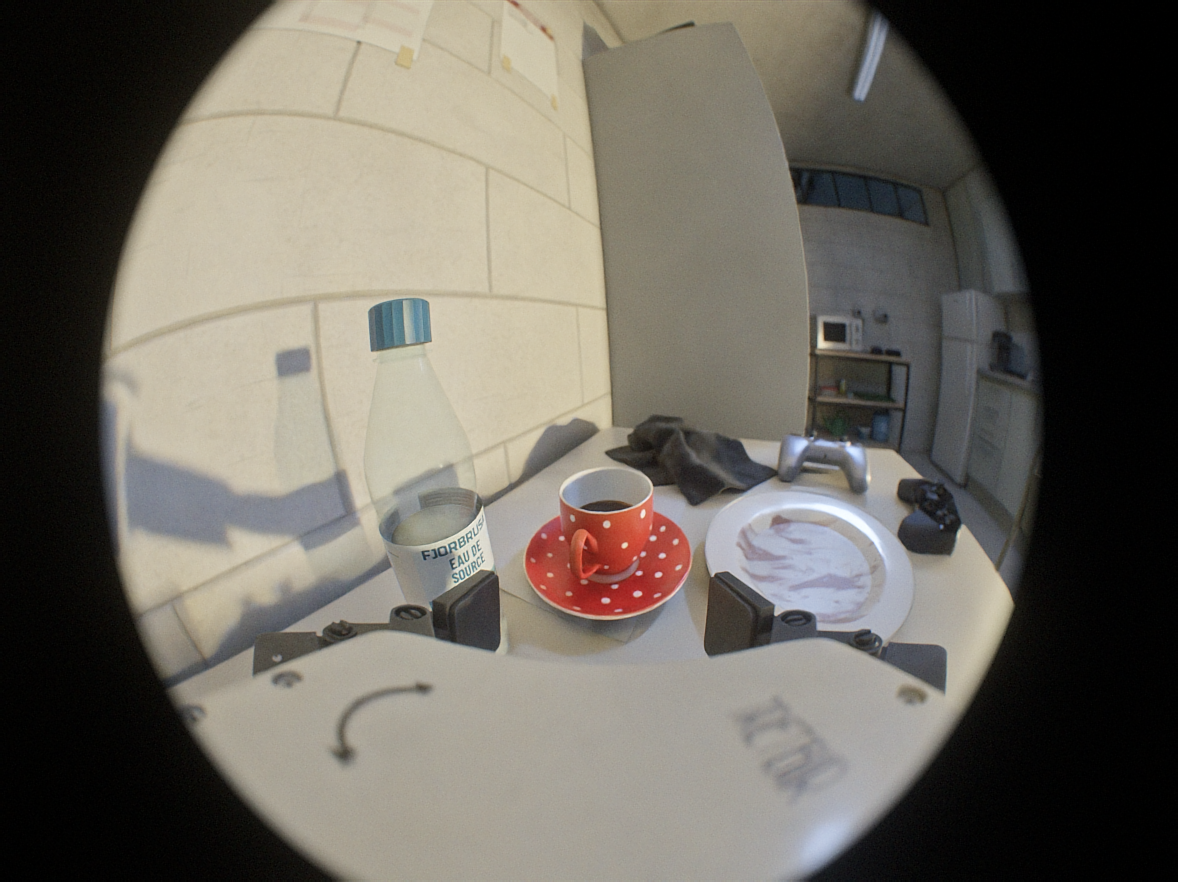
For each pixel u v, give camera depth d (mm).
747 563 218
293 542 179
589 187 624
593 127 605
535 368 496
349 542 232
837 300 1819
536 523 339
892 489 241
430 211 289
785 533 242
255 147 83
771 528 256
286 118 98
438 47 212
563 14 433
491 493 420
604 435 642
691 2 497
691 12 565
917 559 125
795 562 201
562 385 570
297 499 186
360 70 140
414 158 250
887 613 95
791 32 411
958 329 730
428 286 306
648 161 565
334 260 202
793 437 364
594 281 665
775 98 1008
